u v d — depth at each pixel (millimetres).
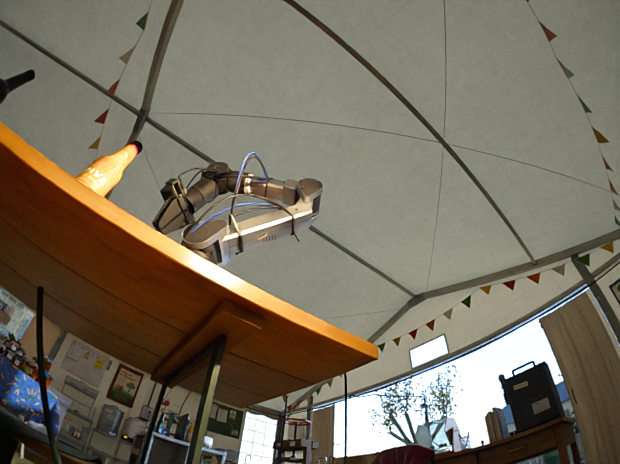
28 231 295
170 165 3266
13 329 3141
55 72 2390
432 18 1581
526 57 1547
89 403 3528
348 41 1904
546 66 1530
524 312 3130
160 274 327
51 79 2408
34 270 358
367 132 2529
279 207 612
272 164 3158
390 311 4943
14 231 297
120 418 3470
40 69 2294
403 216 3306
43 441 328
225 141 3036
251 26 1933
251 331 365
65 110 2641
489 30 1509
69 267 338
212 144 3122
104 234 288
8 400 1167
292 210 614
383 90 2168
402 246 3796
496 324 3389
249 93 2462
